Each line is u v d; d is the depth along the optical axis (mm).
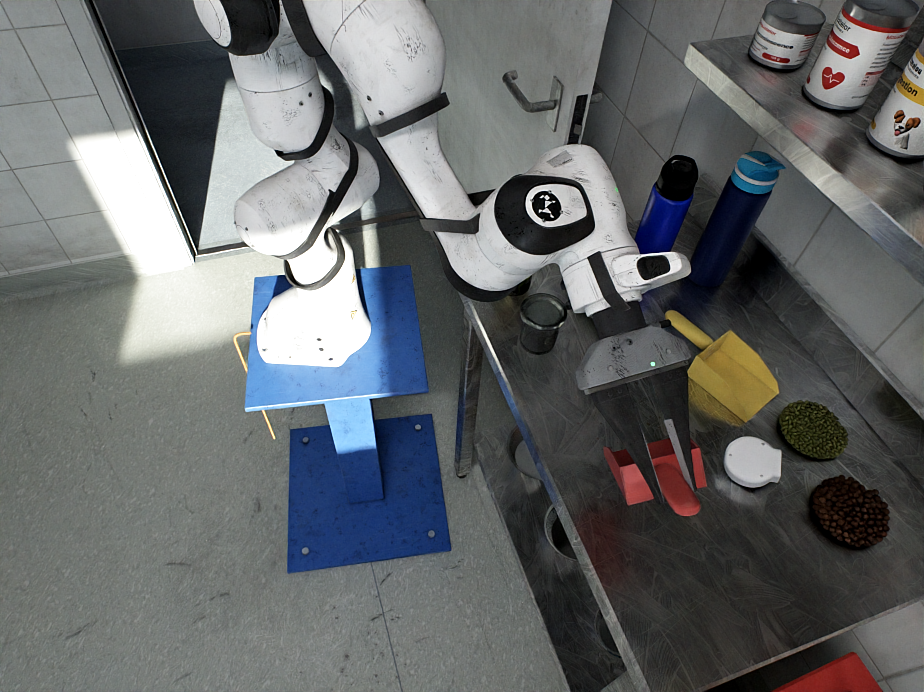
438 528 1735
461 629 1584
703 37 1152
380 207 2614
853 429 972
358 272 1337
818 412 971
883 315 925
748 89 752
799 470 923
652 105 1349
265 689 1482
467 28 1594
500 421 1978
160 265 2318
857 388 982
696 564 827
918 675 1015
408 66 600
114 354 2080
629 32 1368
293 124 830
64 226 2069
